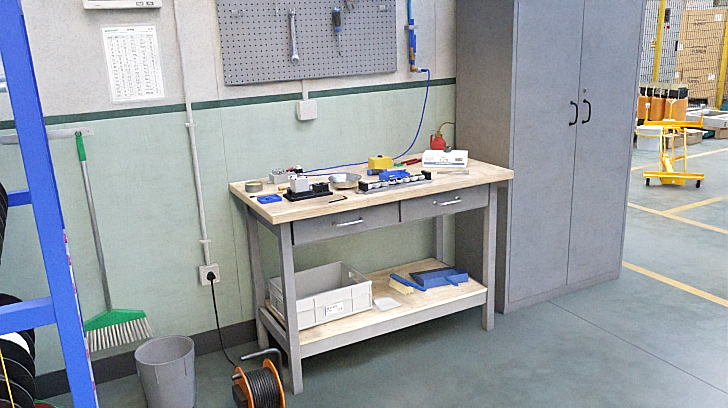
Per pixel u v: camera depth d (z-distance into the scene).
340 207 2.462
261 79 2.791
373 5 2.962
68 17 2.394
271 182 2.799
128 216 2.684
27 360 1.472
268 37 2.759
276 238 3.047
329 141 3.055
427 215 2.747
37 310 0.997
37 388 2.668
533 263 3.277
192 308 2.928
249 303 3.064
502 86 2.971
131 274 2.752
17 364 1.369
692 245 4.119
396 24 3.072
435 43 3.206
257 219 2.848
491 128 3.099
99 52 2.474
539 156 3.109
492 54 2.996
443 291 3.020
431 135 3.253
